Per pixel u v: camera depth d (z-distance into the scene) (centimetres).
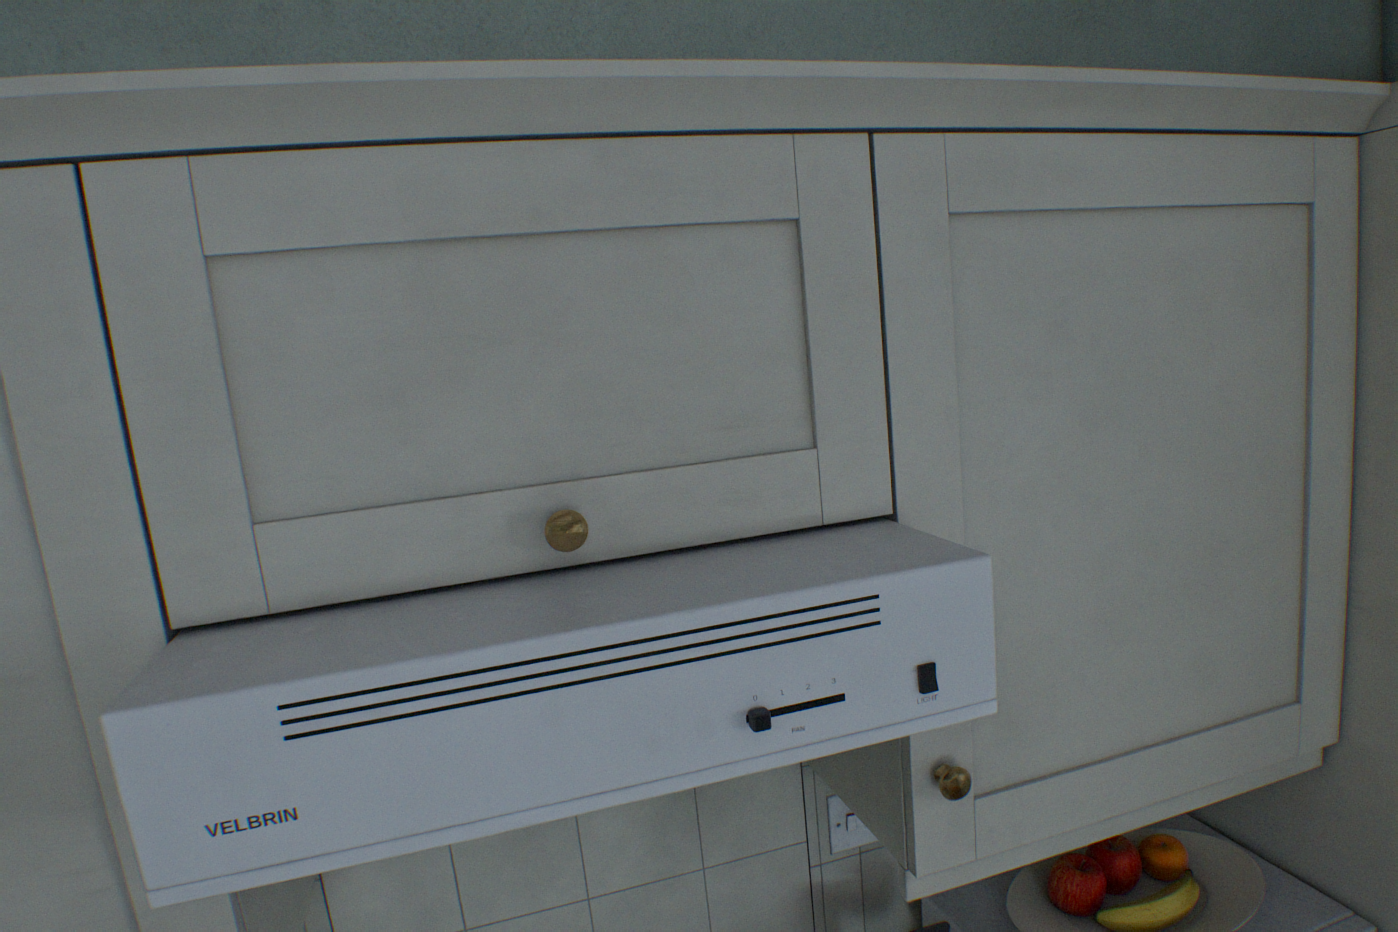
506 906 107.6
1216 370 92.1
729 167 72.0
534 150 67.1
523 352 70.0
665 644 59.6
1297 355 95.5
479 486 70.5
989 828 90.8
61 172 57.6
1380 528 97.8
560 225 68.6
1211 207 88.8
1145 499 91.6
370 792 54.9
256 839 53.1
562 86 64.4
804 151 73.8
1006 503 86.3
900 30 106.9
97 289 59.8
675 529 75.3
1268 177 89.6
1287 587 100.3
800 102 71.4
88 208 58.5
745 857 117.0
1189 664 97.2
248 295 63.2
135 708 50.1
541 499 71.4
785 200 73.9
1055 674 91.4
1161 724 97.2
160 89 55.9
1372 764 102.4
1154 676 95.8
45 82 53.7
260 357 64.1
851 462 79.5
